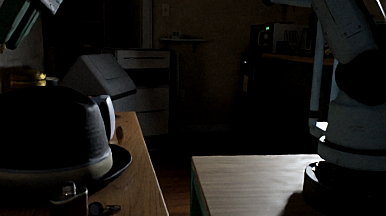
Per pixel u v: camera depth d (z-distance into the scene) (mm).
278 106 2603
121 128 663
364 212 500
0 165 446
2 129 449
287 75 2444
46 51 3875
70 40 4686
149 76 2993
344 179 535
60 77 4438
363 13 509
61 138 456
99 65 2029
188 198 2121
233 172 695
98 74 1959
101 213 391
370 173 521
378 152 518
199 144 3244
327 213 527
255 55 2990
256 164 745
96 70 1965
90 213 385
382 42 1674
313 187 548
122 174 525
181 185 2310
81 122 470
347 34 501
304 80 2228
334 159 529
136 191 467
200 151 3038
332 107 544
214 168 714
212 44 3431
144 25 3224
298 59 2254
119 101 2055
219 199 574
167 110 2712
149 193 463
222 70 3508
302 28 2904
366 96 507
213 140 3389
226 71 3520
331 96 731
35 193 444
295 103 2360
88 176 475
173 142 3284
